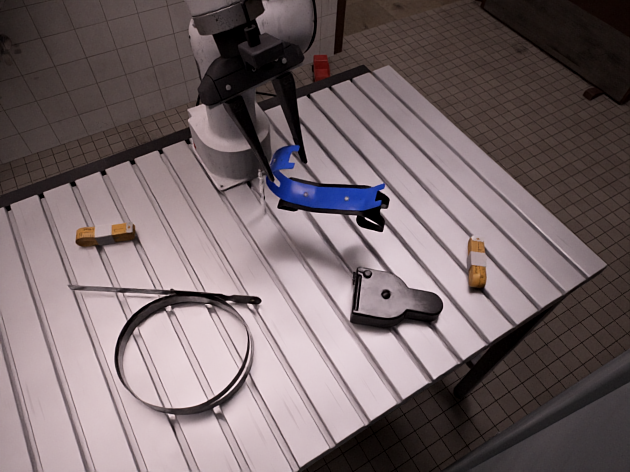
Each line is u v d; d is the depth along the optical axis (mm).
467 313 708
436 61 2274
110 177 834
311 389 636
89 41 1643
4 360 644
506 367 1423
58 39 1586
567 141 1990
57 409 610
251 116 769
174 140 895
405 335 684
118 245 754
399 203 823
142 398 621
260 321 702
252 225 786
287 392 632
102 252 760
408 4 2554
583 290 1583
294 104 584
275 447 593
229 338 683
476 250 747
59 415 606
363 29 2405
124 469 573
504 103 2115
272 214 810
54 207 793
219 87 528
